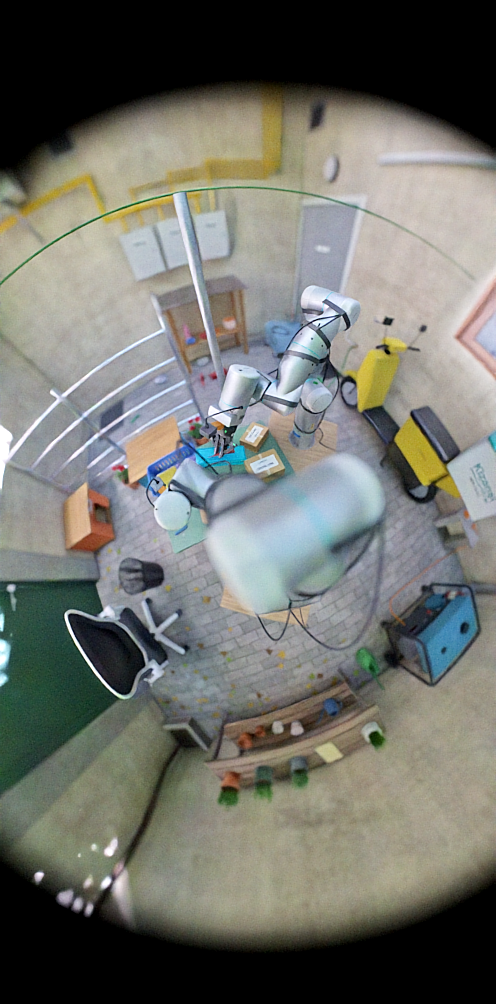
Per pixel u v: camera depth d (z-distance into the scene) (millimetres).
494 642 587
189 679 1292
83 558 1375
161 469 955
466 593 1254
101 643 625
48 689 440
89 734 440
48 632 689
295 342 414
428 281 427
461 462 777
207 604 1474
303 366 452
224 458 769
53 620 784
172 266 789
